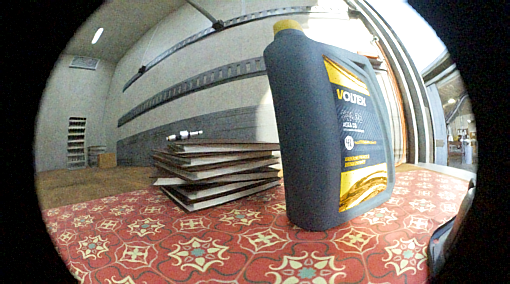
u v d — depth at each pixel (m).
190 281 0.067
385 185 0.163
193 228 0.154
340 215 0.136
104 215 0.130
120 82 1.298
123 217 0.145
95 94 1.292
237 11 0.661
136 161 1.049
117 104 1.279
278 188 0.331
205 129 0.762
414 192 0.149
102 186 0.298
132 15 0.607
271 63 0.147
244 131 0.691
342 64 0.136
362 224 0.125
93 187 0.266
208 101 0.752
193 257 0.098
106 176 0.487
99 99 1.416
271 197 0.271
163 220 0.165
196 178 0.199
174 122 0.842
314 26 0.524
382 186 0.160
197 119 0.777
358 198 0.143
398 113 0.438
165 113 0.877
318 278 0.067
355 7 0.339
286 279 0.073
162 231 0.135
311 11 0.494
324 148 0.128
